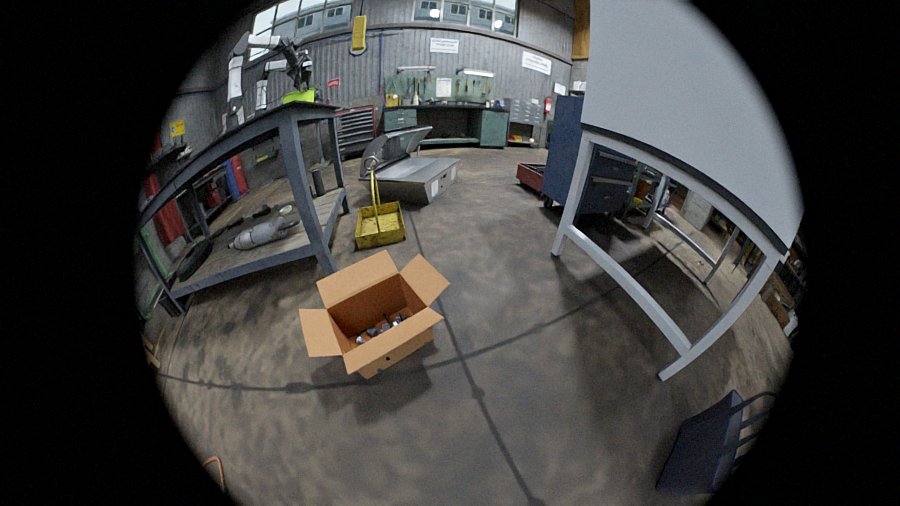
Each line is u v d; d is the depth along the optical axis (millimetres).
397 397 546
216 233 809
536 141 4730
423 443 437
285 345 589
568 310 863
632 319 808
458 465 390
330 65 2001
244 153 2037
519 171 2000
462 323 799
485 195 1797
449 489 324
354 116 2598
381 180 1460
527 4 2028
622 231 1529
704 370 481
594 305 885
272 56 1136
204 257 560
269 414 346
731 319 252
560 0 1881
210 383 262
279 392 431
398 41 2206
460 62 2913
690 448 179
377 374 597
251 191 2398
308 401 452
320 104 613
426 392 573
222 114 1139
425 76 2892
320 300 805
